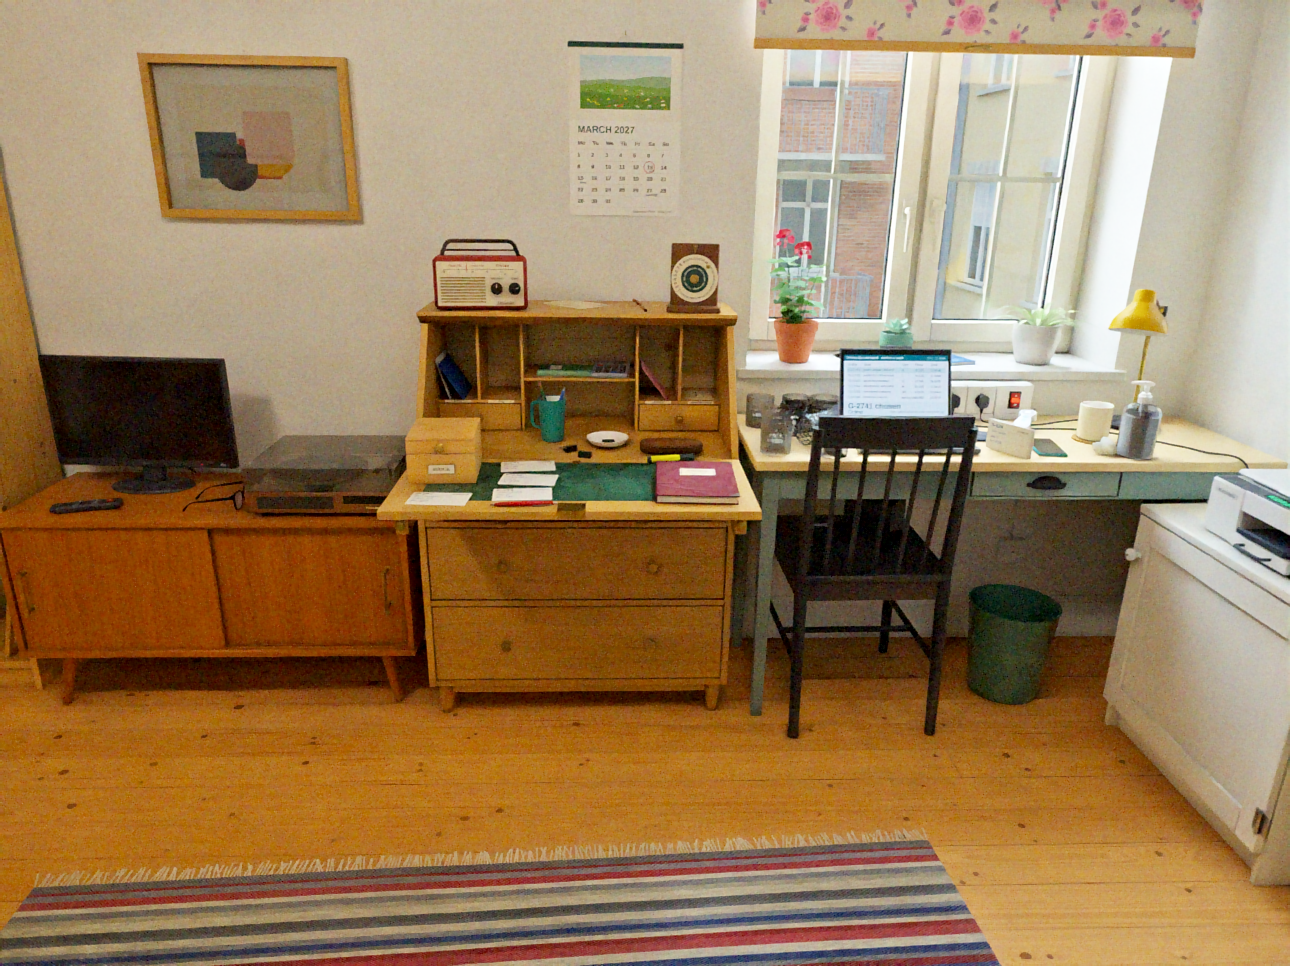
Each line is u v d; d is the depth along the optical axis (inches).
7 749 88.99
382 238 96.50
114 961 65.10
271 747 89.94
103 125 91.86
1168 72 94.22
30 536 88.87
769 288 109.49
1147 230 99.33
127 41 89.48
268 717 94.92
